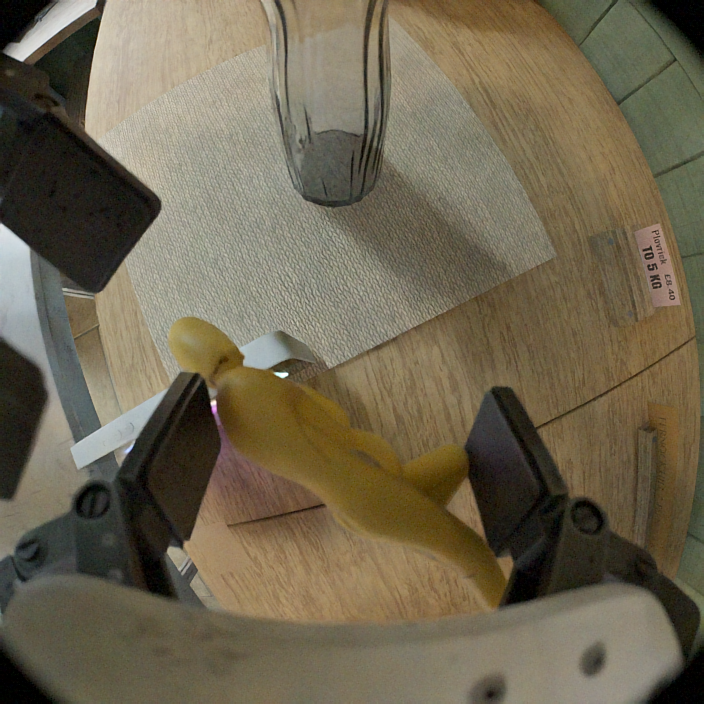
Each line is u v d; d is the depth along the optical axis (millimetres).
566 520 51
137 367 266
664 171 249
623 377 277
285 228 261
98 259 61
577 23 227
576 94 260
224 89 251
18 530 248
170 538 63
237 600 280
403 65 254
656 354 278
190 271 260
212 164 256
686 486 291
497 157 261
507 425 74
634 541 285
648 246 234
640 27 145
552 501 56
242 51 251
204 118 252
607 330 274
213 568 277
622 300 250
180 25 244
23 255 233
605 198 268
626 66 209
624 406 279
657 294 242
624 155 265
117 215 57
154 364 266
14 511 247
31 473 245
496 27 253
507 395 83
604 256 256
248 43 250
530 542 58
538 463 62
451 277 266
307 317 265
